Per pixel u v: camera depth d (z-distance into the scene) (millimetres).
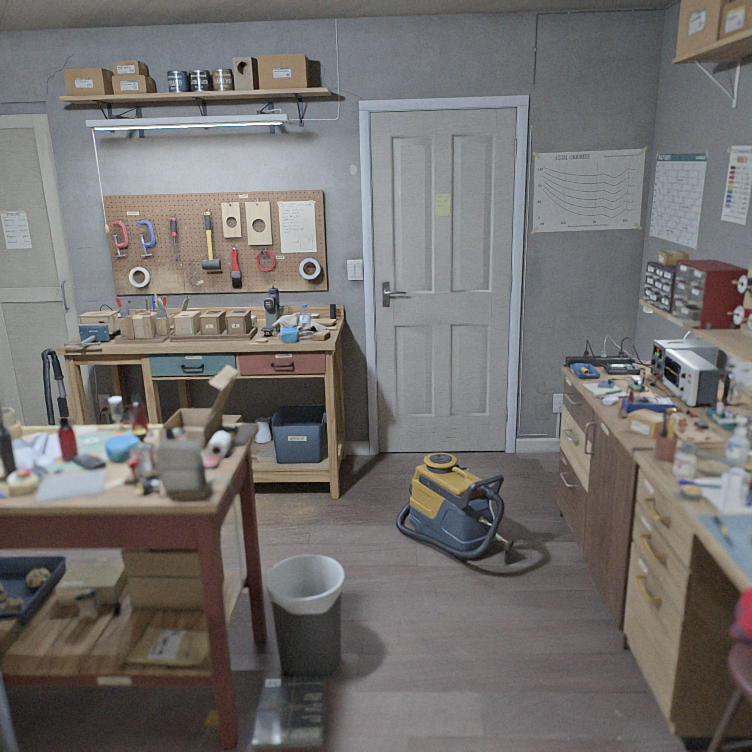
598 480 2666
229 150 3706
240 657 2482
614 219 3746
